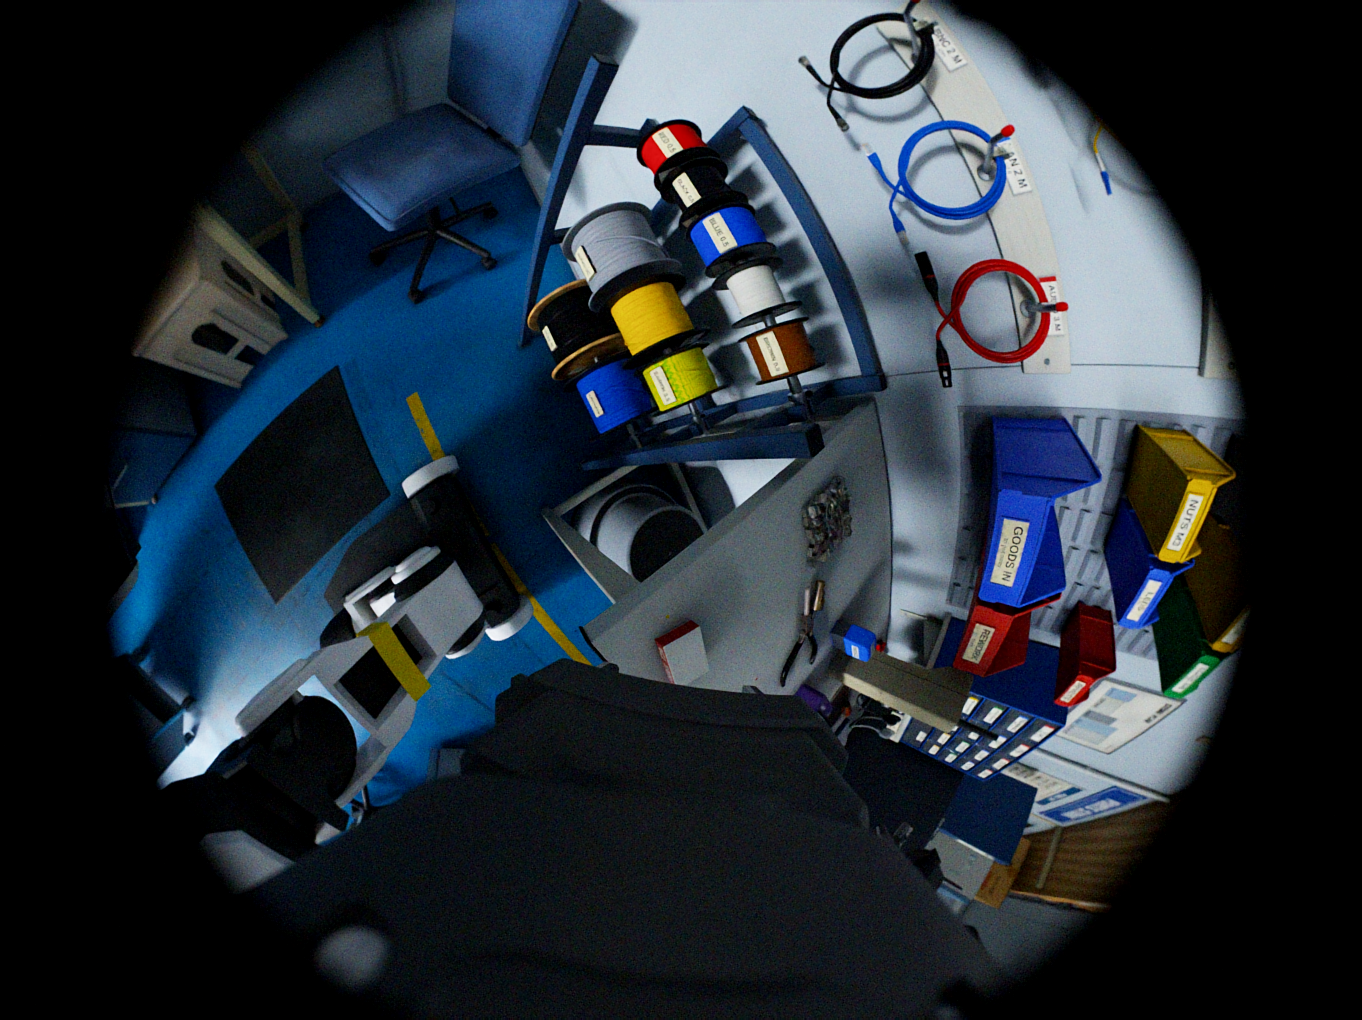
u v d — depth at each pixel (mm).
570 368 753
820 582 325
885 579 533
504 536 917
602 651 201
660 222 454
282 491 385
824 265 298
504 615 754
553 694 68
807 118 140
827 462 326
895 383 372
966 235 135
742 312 324
